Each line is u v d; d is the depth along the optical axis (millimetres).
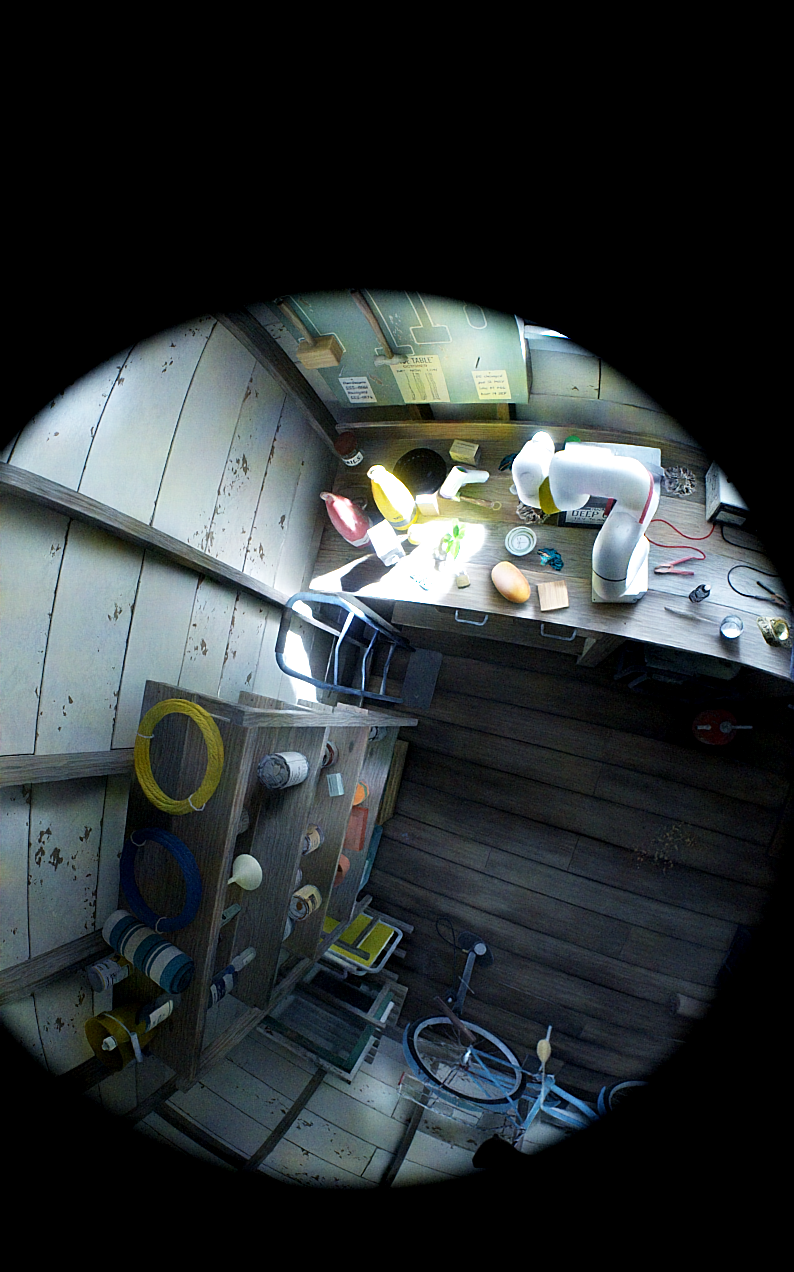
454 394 1071
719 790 1691
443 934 2257
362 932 2154
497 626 1880
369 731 1592
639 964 1842
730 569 980
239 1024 1299
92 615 921
